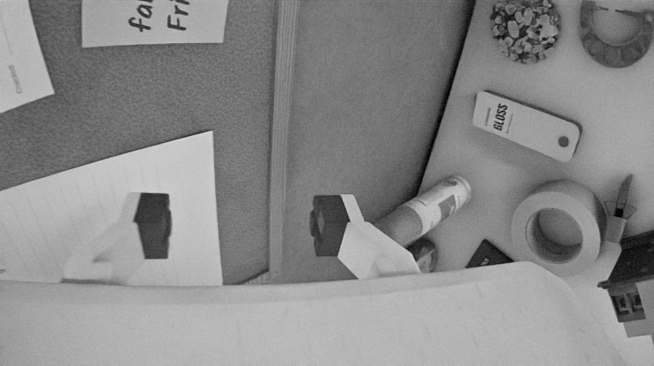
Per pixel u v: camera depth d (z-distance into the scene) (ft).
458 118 1.756
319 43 1.090
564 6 1.182
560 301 0.315
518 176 1.598
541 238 1.546
